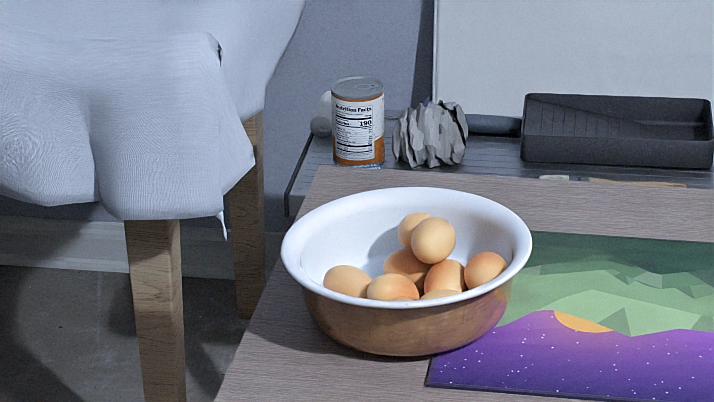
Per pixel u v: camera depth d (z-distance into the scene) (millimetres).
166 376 2609
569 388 1652
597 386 1654
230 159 2348
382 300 1715
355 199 1833
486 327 1705
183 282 3340
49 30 2385
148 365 2605
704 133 2660
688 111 2680
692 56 2966
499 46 3013
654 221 1943
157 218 2337
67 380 3051
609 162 2572
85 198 2387
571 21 2983
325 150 2641
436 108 2556
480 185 2027
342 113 2548
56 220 3372
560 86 3015
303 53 3143
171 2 2467
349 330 1688
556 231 1927
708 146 2543
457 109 2550
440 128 2556
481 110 3047
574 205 1980
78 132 2347
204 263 3353
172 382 2613
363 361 1705
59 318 3233
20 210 3379
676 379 1662
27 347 3147
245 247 3147
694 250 1878
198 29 2343
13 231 3388
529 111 2665
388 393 1656
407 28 3091
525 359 1697
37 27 2390
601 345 1717
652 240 1899
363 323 1675
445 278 1738
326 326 1710
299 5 2838
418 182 2036
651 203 1981
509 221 1776
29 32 2336
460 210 1823
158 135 2306
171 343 2580
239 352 1723
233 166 2353
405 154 2586
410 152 2572
